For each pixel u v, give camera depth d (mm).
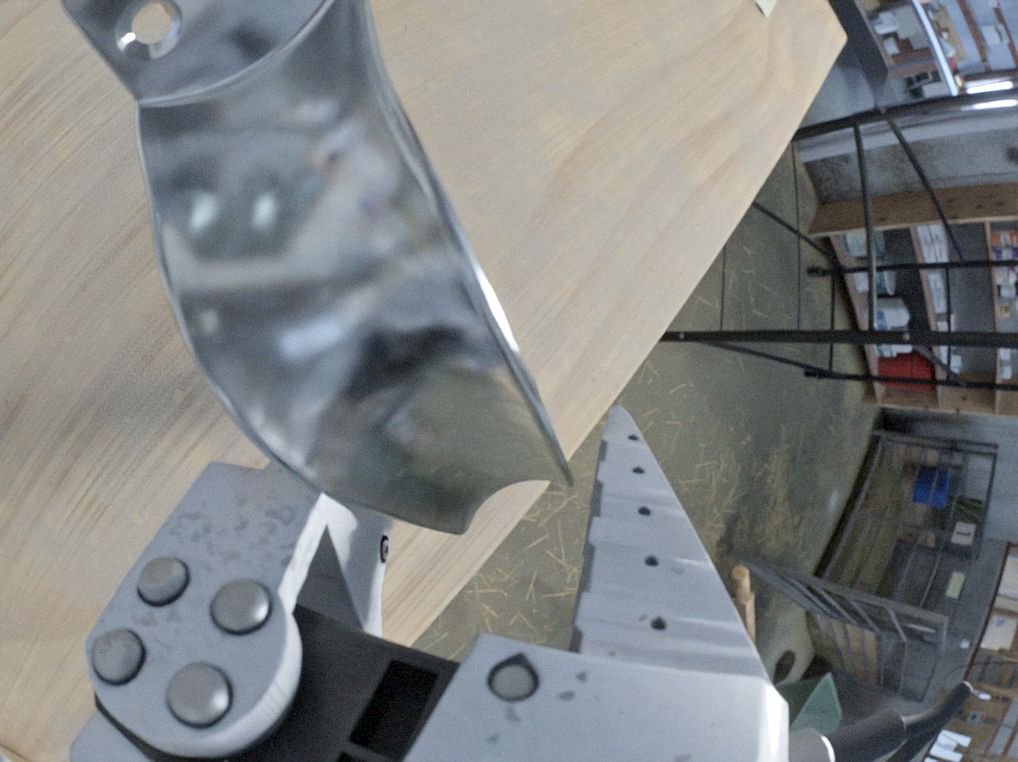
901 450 2413
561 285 212
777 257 1789
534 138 201
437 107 179
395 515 68
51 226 110
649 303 239
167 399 137
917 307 1943
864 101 2662
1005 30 2373
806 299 1935
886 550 2792
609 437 84
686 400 1510
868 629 1685
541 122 203
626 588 52
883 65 2560
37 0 82
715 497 1631
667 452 1478
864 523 2155
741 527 1744
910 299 1953
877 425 2612
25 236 104
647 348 239
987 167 1146
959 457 2239
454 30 179
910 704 1957
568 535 1300
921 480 2219
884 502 2530
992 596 1968
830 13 426
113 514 127
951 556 2511
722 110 272
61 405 117
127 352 129
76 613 115
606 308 225
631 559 57
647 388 1416
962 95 497
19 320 106
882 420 2673
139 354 132
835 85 2320
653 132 238
